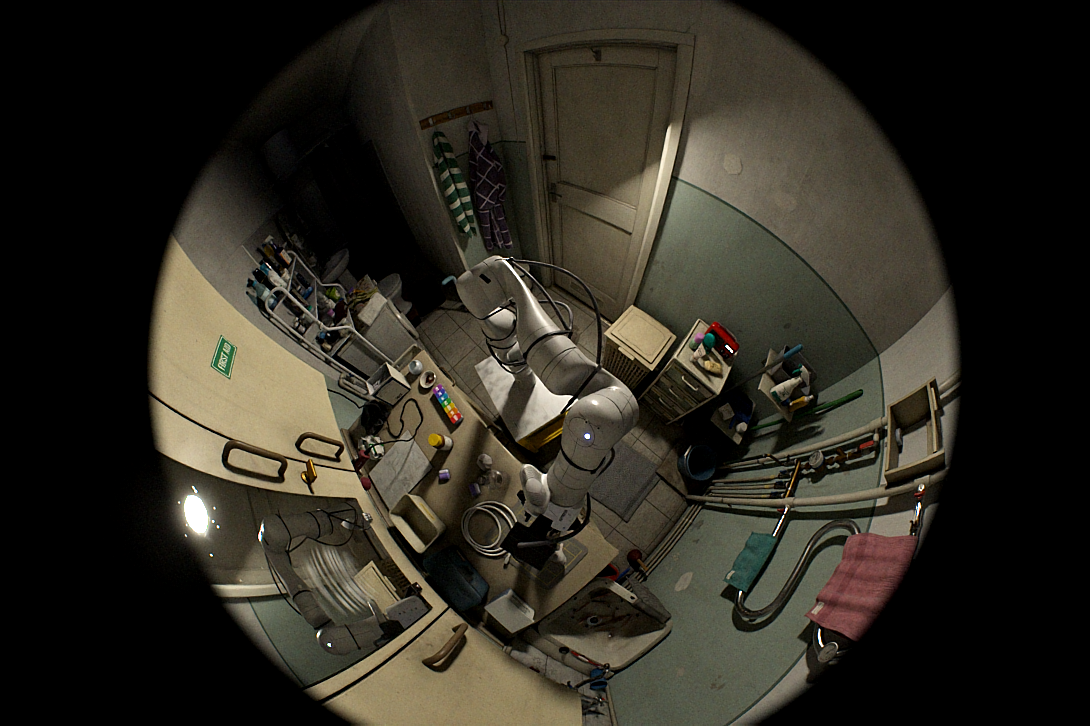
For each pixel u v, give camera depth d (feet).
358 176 5.019
